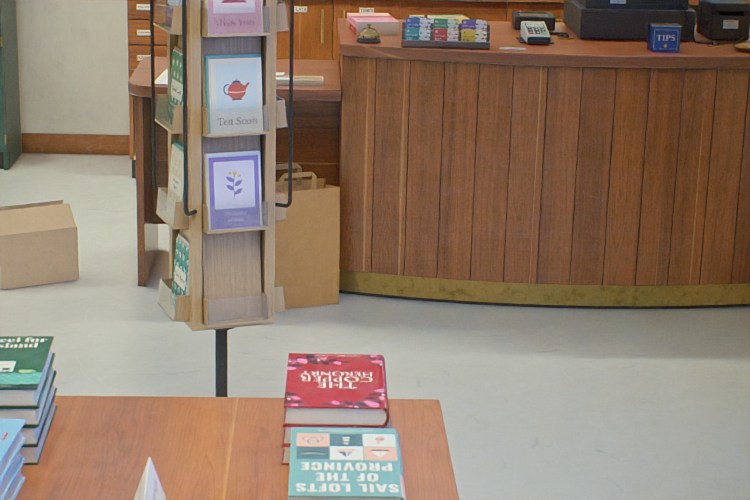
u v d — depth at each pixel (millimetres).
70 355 5194
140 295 5817
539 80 5515
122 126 7966
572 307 5790
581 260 5685
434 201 5671
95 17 7816
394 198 5698
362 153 5683
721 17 5819
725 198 5669
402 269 5760
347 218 5761
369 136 5660
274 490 2414
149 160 5999
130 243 6470
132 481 2433
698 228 5684
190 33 3772
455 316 5671
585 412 4823
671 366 5229
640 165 5598
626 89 5522
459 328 5546
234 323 3963
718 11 5815
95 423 2649
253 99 3864
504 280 5715
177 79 3895
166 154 6075
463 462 4442
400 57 5529
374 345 5356
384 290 5852
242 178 3911
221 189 3896
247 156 3907
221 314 3989
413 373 5108
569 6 6031
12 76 7695
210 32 3769
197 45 3785
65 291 5842
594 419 4770
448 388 4988
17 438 2393
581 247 5672
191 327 3975
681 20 5789
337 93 5615
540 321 5640
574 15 5912
